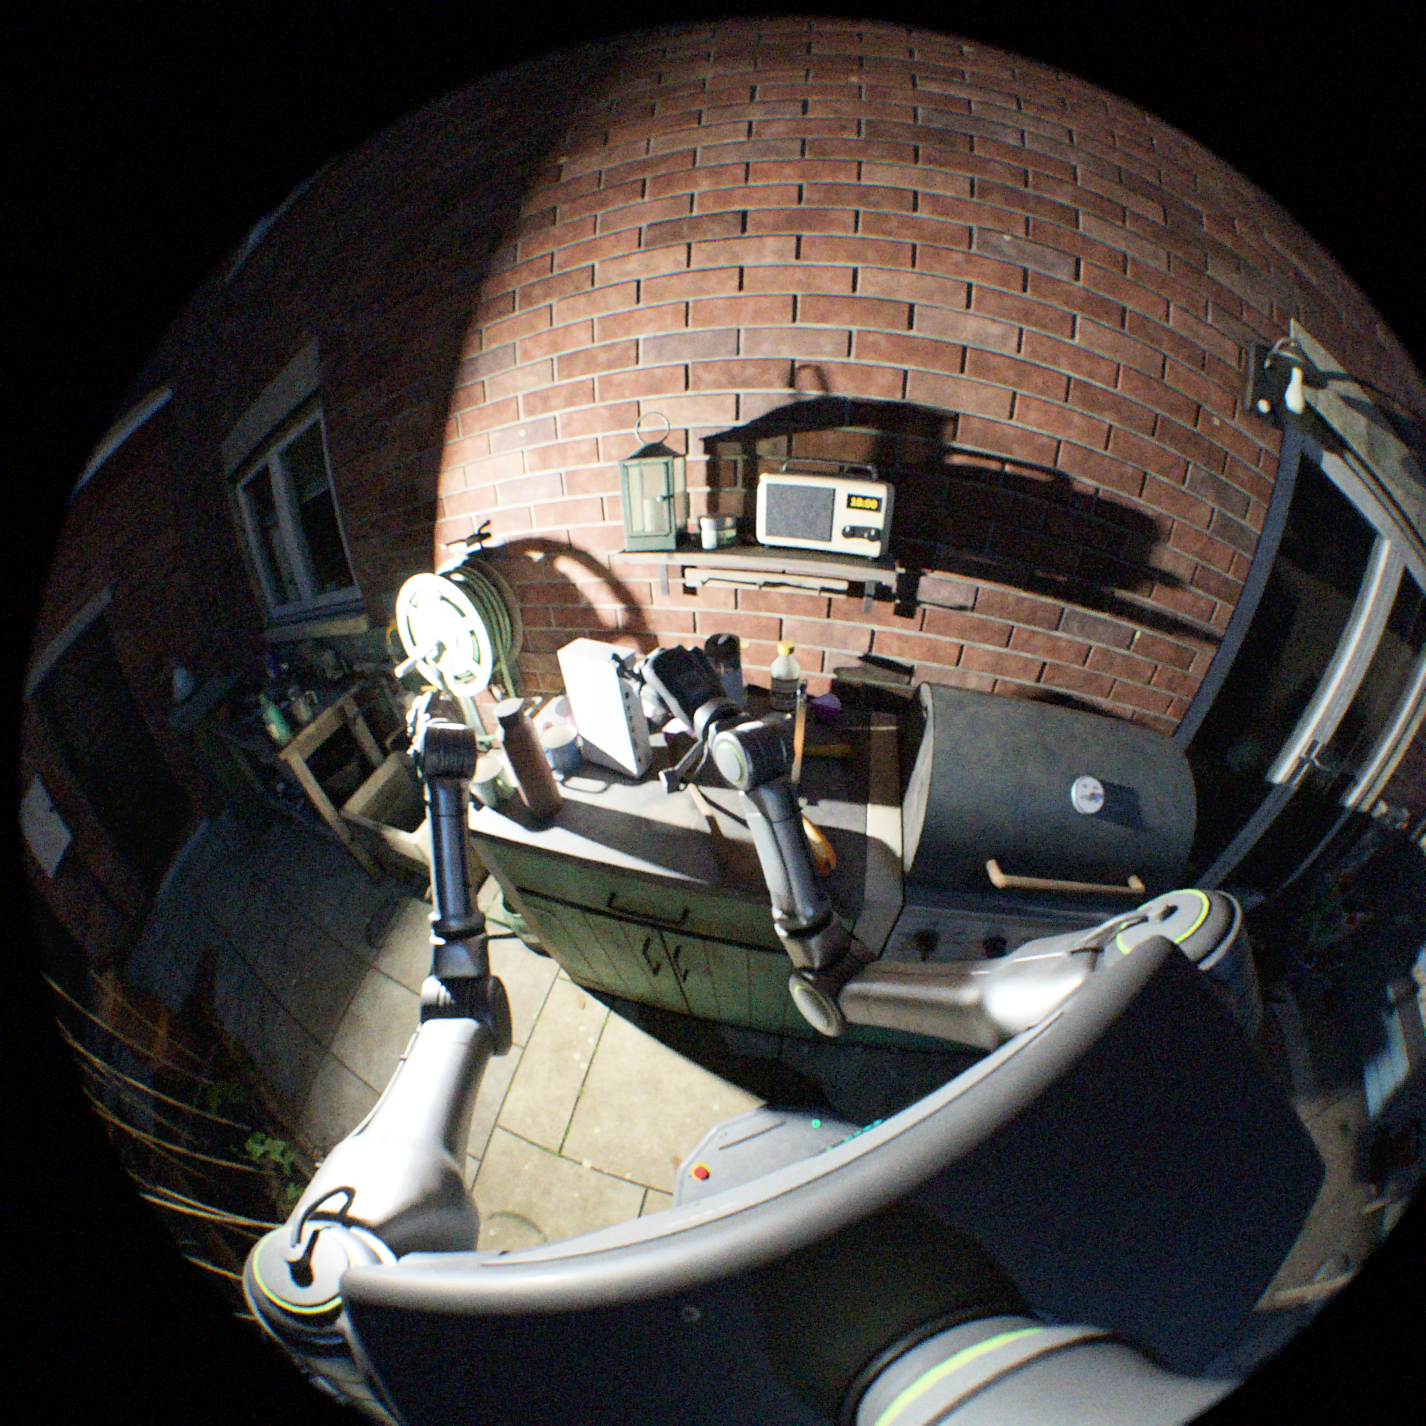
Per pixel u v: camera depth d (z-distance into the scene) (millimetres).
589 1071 1210
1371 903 1068
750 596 1029
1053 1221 71
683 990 1222
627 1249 81
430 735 433
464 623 939
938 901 731
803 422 742
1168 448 563
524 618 1159
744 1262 71
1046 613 906
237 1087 542
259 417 554
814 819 871
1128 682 960
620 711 823
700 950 972
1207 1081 91
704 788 924
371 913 1497
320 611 1295
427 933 1485
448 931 420
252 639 1407
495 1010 405
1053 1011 200
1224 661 861
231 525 887
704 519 788
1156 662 900
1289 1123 61
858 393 682
